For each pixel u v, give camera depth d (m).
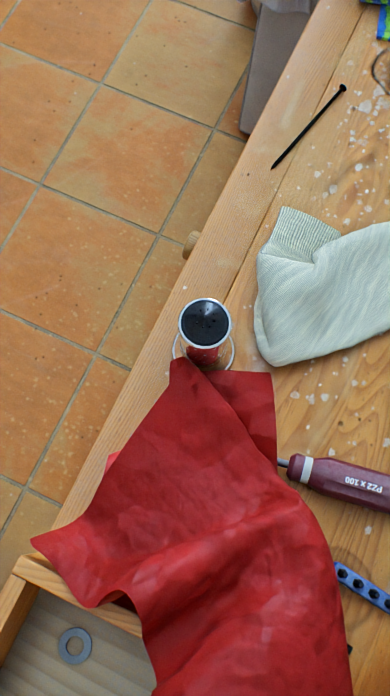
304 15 1.233
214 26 1.685
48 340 1.429
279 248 0.540
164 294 1.463
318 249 0.537
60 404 1.387
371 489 0.473
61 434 1.368
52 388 1.397
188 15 1.695
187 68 1.645
